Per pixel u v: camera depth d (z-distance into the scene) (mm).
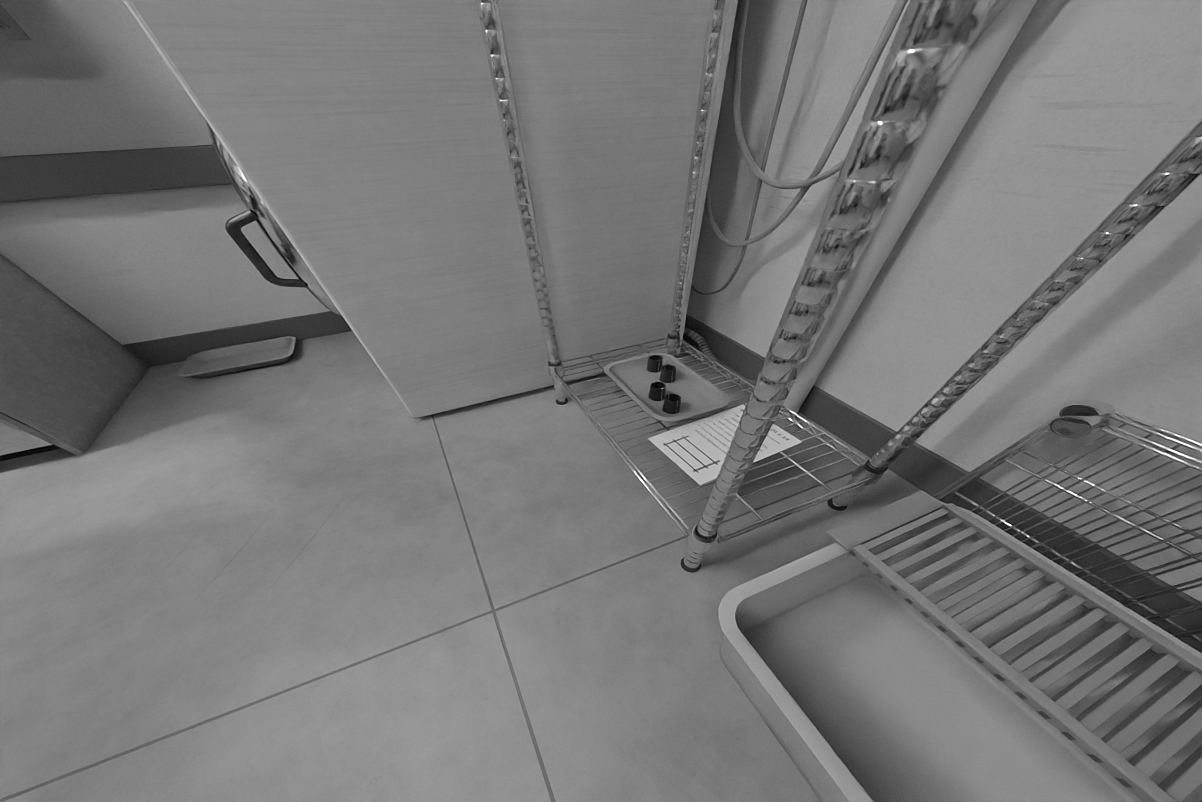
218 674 549
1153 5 361
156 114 890
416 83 524
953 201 545
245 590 646
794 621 574
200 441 955
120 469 886
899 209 555
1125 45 382
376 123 539
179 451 928
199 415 1040
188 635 592
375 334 764
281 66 470
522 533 714
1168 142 383
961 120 473
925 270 609
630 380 856
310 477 845
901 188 536
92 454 931
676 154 722
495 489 799
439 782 452
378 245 651
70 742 493
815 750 307
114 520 771
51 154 867
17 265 986
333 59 481
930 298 619
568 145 646
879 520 465
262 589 646
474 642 570
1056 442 555
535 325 889
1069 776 435
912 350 676
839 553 438
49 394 917
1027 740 460
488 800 438
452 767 462
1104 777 432
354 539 717
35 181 885
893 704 492
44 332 973
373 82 509
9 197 888
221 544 718
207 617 613
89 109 850
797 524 708
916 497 489
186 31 427
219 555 700
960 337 605
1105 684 405
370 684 532
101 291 1084
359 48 483
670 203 790
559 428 945
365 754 474
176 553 707
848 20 564
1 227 929
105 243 1016
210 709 516
